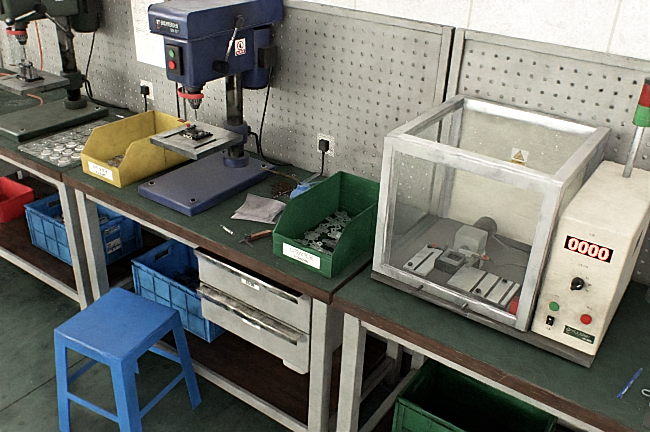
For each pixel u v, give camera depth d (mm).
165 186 2114
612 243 1321
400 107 2025
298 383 2242
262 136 2434
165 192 2075
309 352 1864
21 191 3283
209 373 2275
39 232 2883
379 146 2131
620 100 1632
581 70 1660
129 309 2130
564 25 1674
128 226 2878
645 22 1561
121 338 1997
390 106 2045
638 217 1369
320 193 1951
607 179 1542
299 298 1789
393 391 2249
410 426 1934
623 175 1559
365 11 1978
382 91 2041
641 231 1480
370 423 2112
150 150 2226
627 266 1446
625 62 1584
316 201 1946
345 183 2025
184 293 2371
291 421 2089
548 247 1409
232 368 2295
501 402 2063
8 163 3006
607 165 1621
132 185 2189
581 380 1421
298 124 2304
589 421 1357
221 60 1961
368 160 2181
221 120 2533
